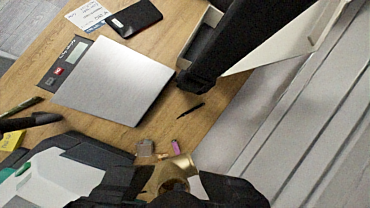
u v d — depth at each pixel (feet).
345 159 0.319
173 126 0.965
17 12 2.733
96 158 0.661
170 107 0.939
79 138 0.737
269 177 0.437
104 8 0.753
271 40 0.536
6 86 0.689
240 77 1.057
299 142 0.430
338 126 0.371
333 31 0.633
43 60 0.714
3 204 0.427
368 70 0.400
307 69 0.613
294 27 0.455
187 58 0.870
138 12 0.777
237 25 0.240
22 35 2.803
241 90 1.305
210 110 1.027
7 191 0.452
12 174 0.491
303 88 0.568
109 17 0.741
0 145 0.696
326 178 0.324
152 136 0.934
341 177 0.327
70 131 0.749
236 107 1.160
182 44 0.899
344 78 0.444
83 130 0.813
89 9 0.736
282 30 0.506
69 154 0.591
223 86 1.028
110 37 0.782
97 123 0.828
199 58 0.364
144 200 0.986
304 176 0.361
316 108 0.457
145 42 0.836
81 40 0.677
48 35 0.705
